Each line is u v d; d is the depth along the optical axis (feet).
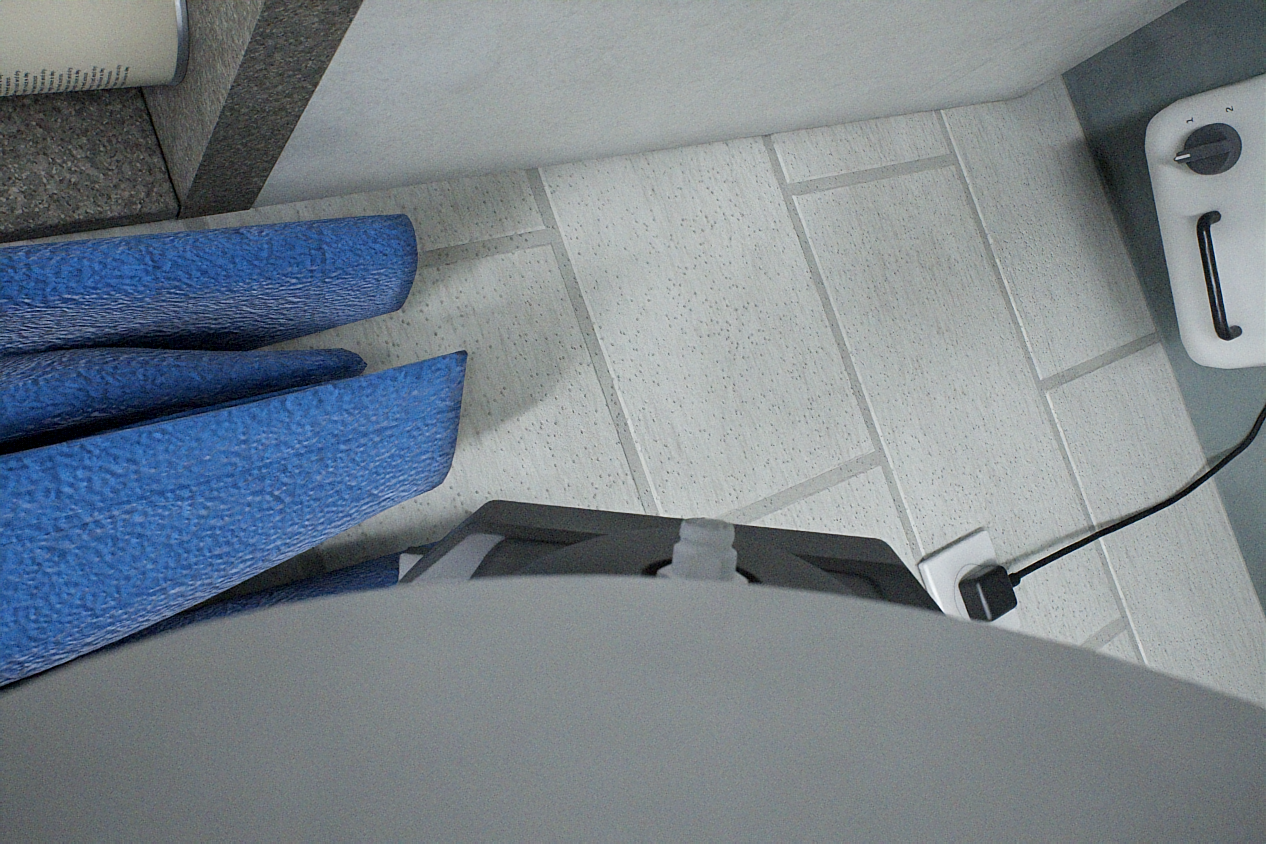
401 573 0.755
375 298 1.746
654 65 1.947
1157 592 3.192
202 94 1.566
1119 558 3.129
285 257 1.550
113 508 1.273
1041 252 3.272
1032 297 3.193
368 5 1.374
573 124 2.108
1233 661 3.326
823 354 2.662
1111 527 3.054
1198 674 3.209
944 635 0.184
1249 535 3.468
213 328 1.645
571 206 2.347
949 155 3.142
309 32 1.387
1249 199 2.531
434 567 0.698
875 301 2.812
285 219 1.986
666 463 2.326
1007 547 2.871
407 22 1.455
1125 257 3.525
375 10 1.393
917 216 2.987
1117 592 3.096
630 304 2.373
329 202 2.041
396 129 1.813
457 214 2.187
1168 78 3.306
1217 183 2.580
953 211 3.081
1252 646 3.403
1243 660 3.357
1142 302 3.518
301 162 1.808
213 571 1.414
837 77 2.435
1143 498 3.265
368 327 2.025
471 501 2.057
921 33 2.333
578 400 2.241
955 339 2.953
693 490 2.348
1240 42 3.116
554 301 2.266
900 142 3.022
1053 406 3.126
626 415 2.302
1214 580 3.372
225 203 1.866
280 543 1.470
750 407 2.493
